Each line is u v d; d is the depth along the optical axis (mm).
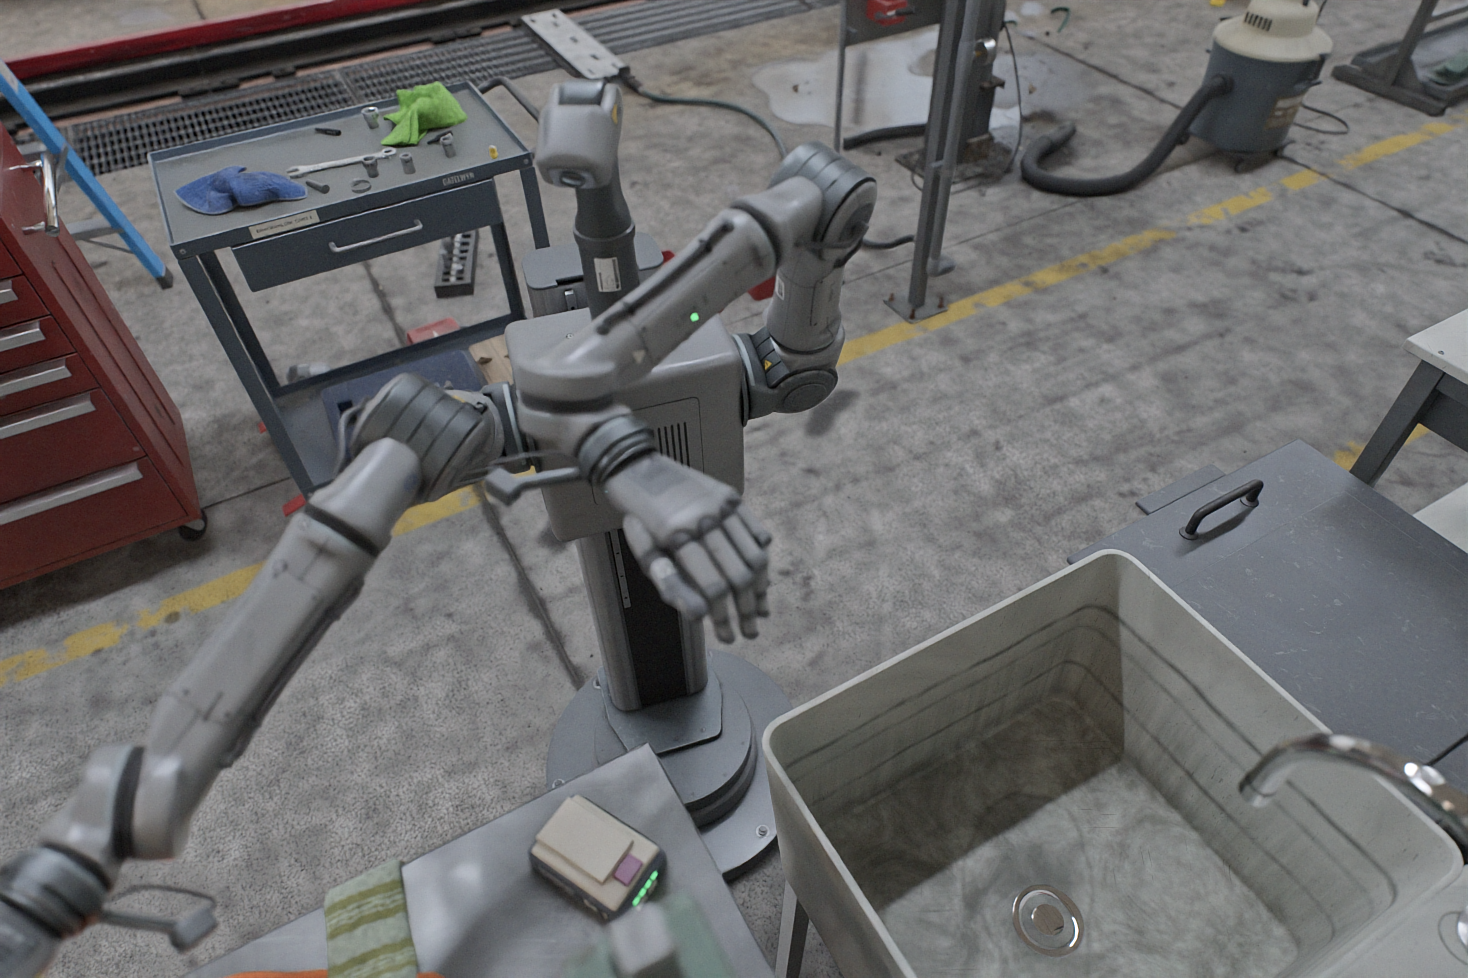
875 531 2374
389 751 1972
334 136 2120
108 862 598
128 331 2340
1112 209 3461
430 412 762
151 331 3054
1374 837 1005
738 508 685
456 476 781
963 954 1155
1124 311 3012
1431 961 854
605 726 1845
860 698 1101
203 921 635
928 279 3165
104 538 2192
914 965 1147
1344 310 2990
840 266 954
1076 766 1326
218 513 2470
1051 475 2500
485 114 2183
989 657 1214
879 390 2763
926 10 3284
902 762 1277
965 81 2464
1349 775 1007
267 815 1878
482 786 1912
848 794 1251
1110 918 1181
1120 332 2935
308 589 687
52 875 568
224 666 658
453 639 2170
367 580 2299
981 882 1216
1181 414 2659
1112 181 3491
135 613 2243
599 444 697
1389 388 2718
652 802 936
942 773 1323
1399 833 976
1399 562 1402
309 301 3155
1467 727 1210
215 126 4541
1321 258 3202
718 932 847
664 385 1044
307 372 2797
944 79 2504
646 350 760
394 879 877
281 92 4376
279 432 2126
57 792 1923
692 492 674
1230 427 2617
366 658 2138
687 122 4053
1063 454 2556
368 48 4650
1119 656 1273
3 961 536
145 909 1753
